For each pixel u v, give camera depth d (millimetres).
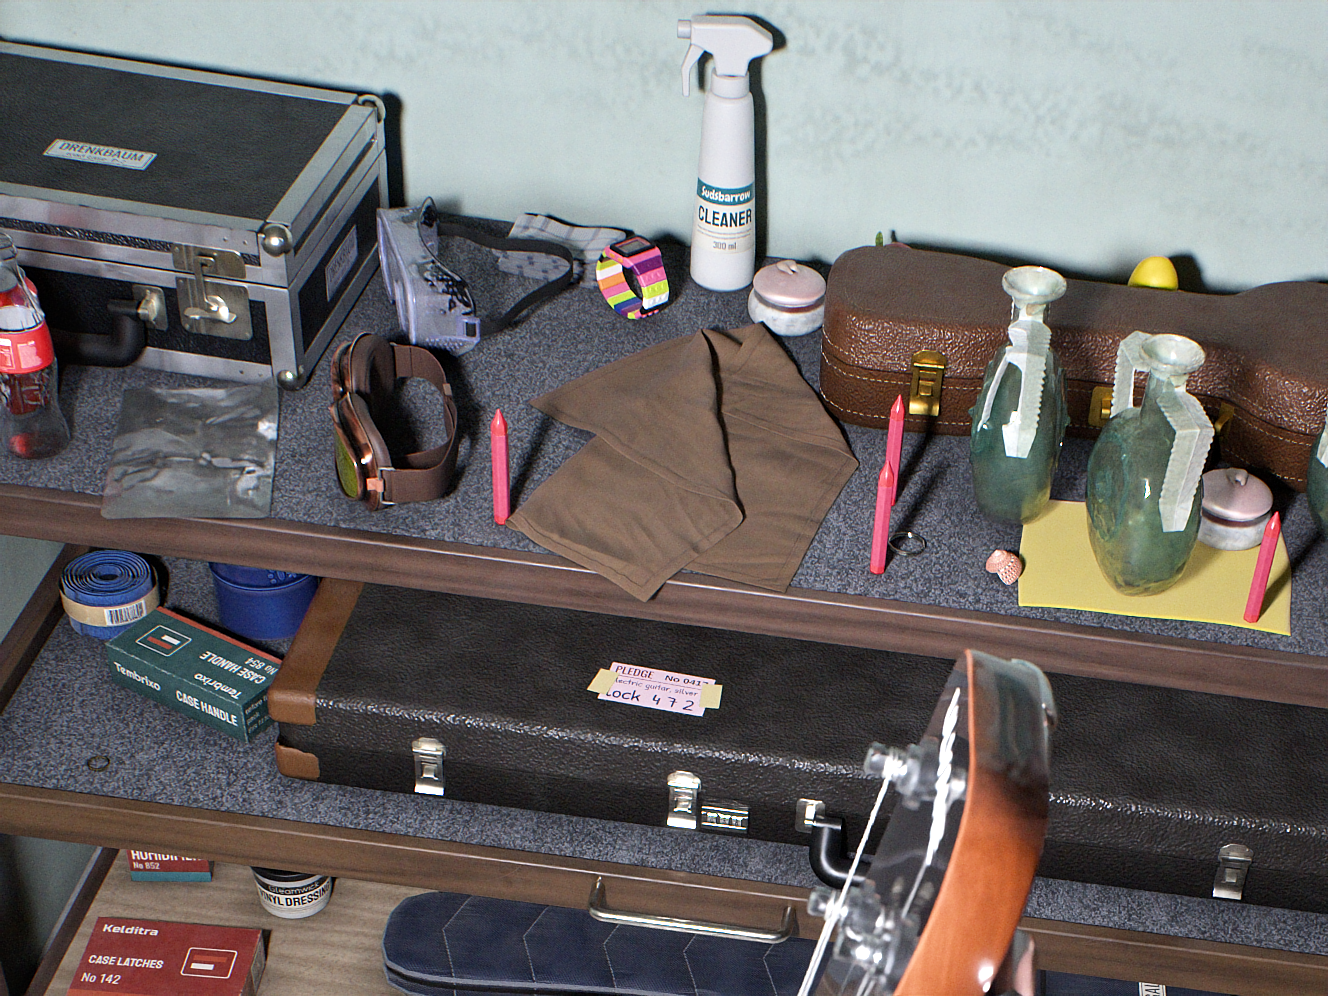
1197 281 2128
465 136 2091
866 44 2000
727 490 1828
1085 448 1948
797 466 1880
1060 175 2068
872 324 1866
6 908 2393
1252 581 1758
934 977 386
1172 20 1963
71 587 2121
